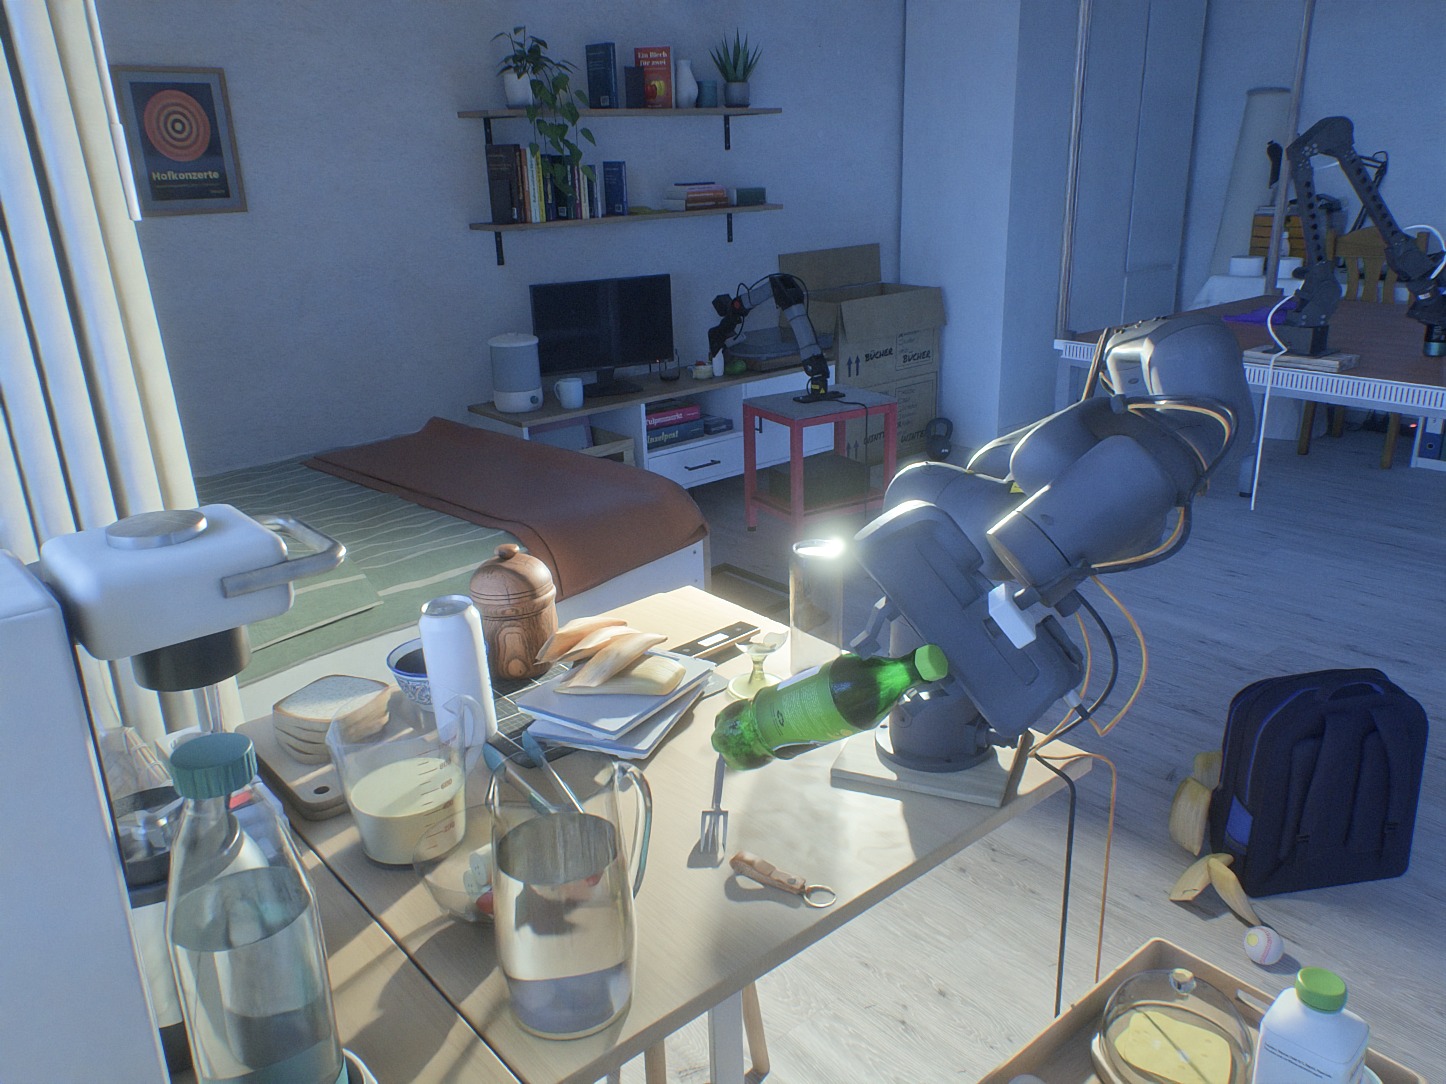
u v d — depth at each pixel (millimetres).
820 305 4774
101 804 596
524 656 1420
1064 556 856
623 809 1157
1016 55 4670
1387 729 2052
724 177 4634
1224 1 5562
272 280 3578
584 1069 836
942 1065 1803
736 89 4385
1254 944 1982
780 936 966
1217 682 3010
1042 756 1204
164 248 3362
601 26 4117
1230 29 5570
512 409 3920
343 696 1260
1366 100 5201
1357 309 3880
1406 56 5047
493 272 4062
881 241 5316
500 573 1402
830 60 4857
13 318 1444
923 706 889
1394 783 2086
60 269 1531
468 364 4081
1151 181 5526
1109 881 2229
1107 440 879
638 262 4456
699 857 1076
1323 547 3940
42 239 1442
